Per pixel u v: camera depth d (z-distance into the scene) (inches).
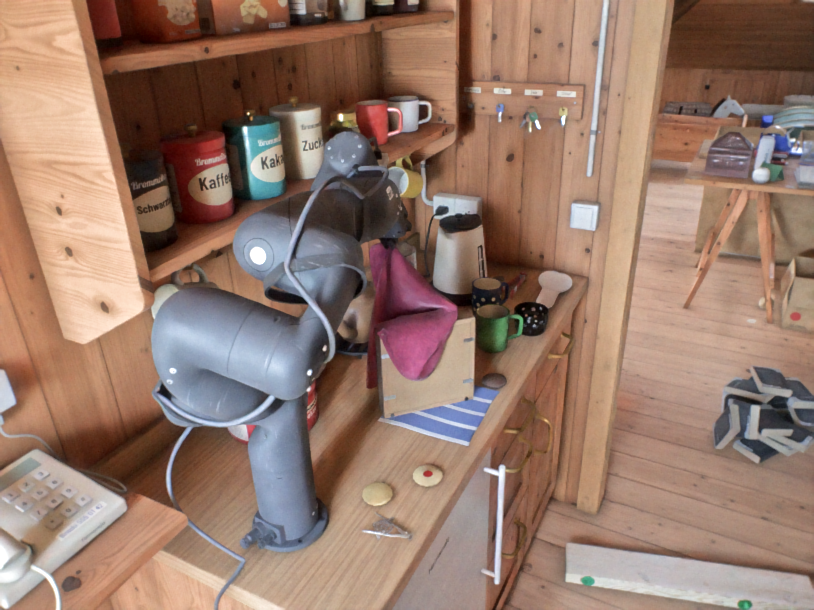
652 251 171.16
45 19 29.49
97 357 43.22
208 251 38.91
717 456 98.38
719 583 76.03
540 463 77.40
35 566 31.88
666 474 95.23
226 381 27.69
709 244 146.71
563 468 88.45
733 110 239.24
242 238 27.10
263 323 25.15
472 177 76.68
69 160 32.95
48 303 39.31
